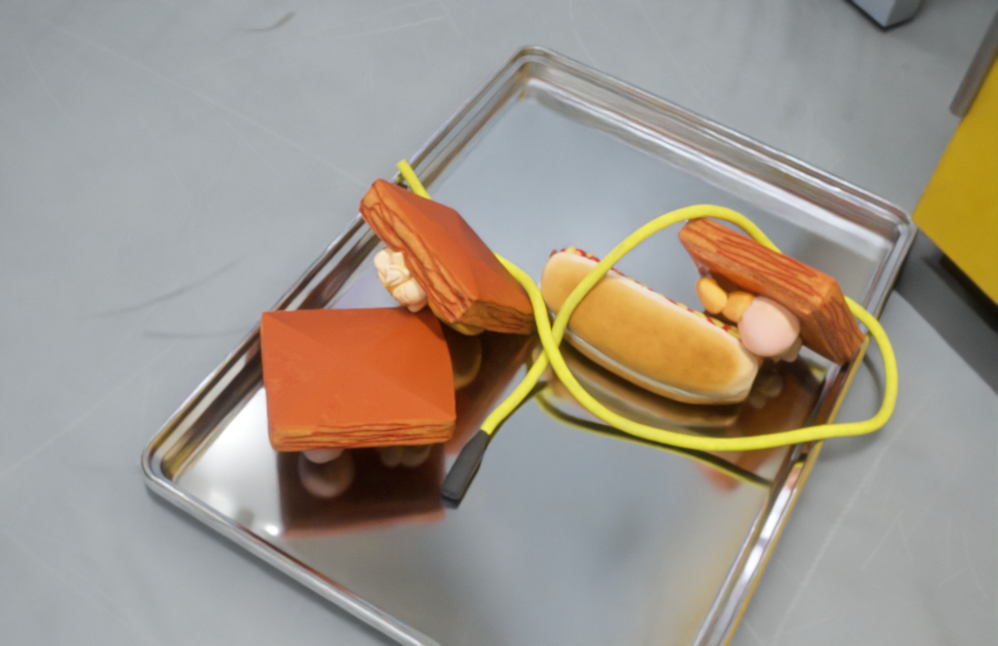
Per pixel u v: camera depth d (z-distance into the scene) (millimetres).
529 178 805
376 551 619
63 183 765
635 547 635
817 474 676
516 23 916
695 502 656
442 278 633
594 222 785
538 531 636
